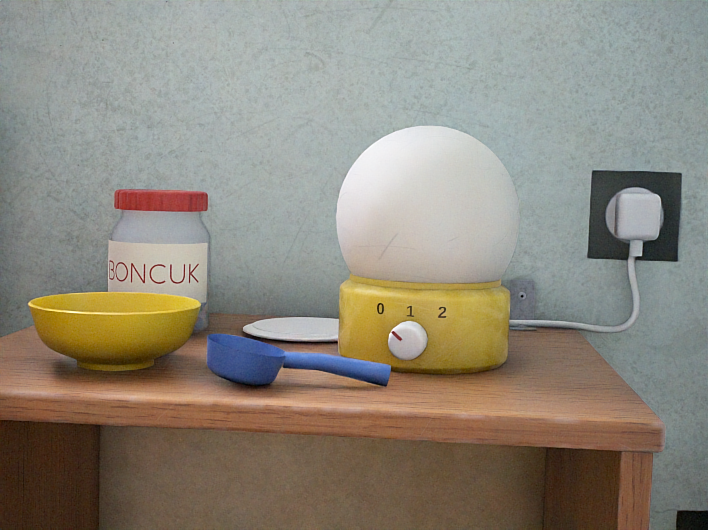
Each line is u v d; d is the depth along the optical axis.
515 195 0.721
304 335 0.811
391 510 0.954
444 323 0.689
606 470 0.629
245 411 0.593
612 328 0.917
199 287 0.822
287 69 0.943
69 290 0.974
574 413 0.591
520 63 0.927
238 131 0.951
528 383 0.673
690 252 0.929
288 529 0.962
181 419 0.597
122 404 0.599
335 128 0.944
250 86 0.947
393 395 0.623
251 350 0.667
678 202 0.926
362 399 0.610
